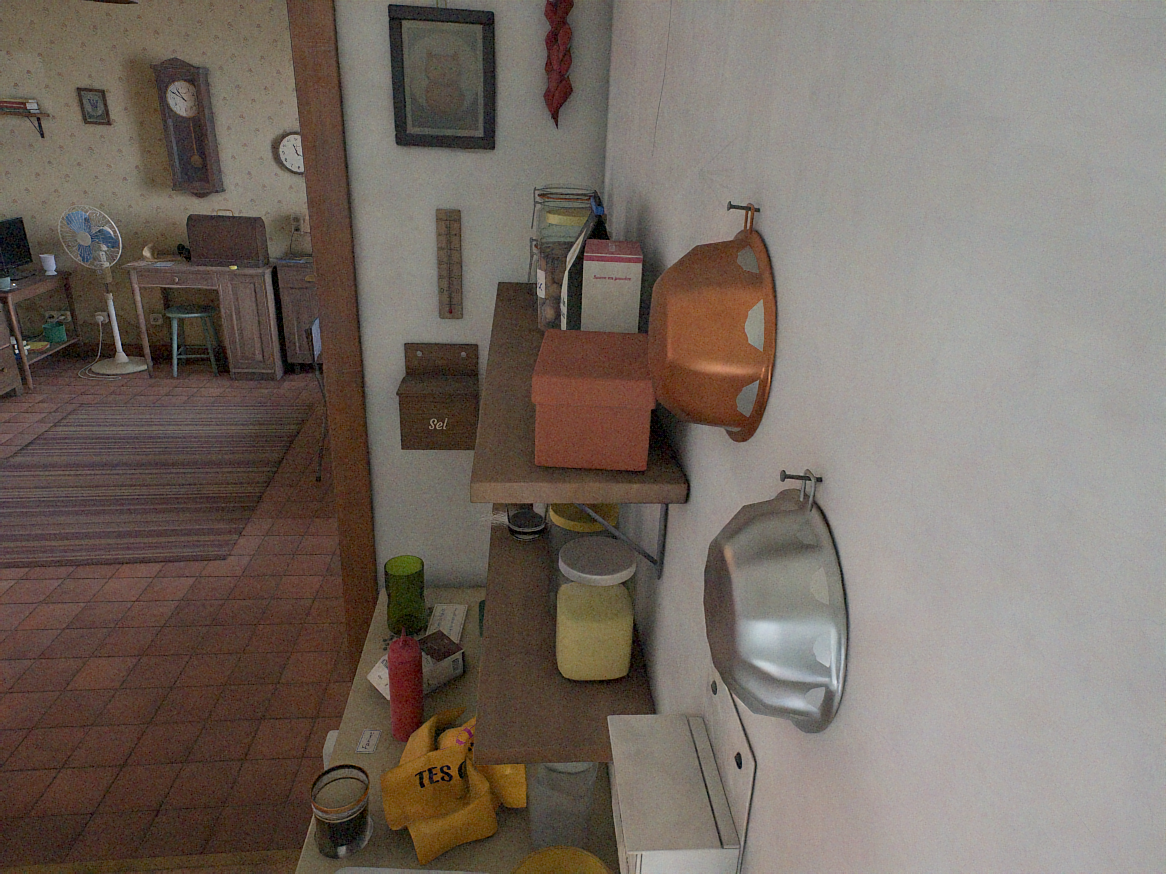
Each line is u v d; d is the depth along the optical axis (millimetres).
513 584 1037
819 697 370
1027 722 232
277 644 2834
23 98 5110
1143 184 192
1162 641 185
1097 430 205
